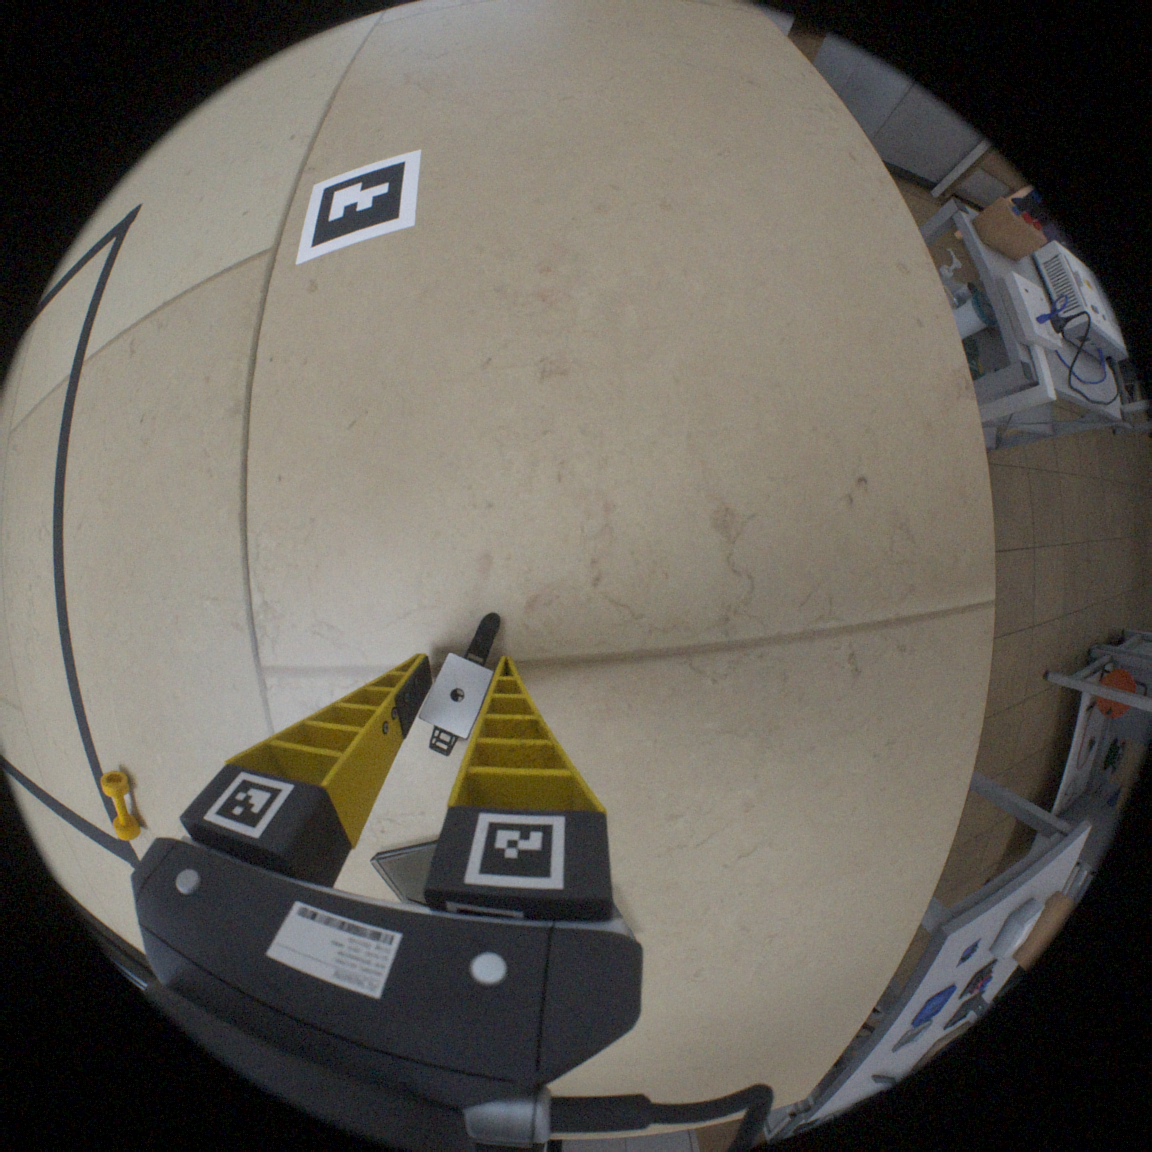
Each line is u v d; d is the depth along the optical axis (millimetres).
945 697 168
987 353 709
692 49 146
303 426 164
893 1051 367
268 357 162
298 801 76
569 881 65
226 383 162
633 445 163
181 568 167
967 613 165
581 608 167
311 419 163
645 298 160
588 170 156
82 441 164
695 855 172
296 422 163
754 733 169
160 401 163
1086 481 1046
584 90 151
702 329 160
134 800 177
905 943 178
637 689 168
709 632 167
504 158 155
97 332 159
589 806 87
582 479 164
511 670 150
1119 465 1032
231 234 157
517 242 159
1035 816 510
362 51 145
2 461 164
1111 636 1083
